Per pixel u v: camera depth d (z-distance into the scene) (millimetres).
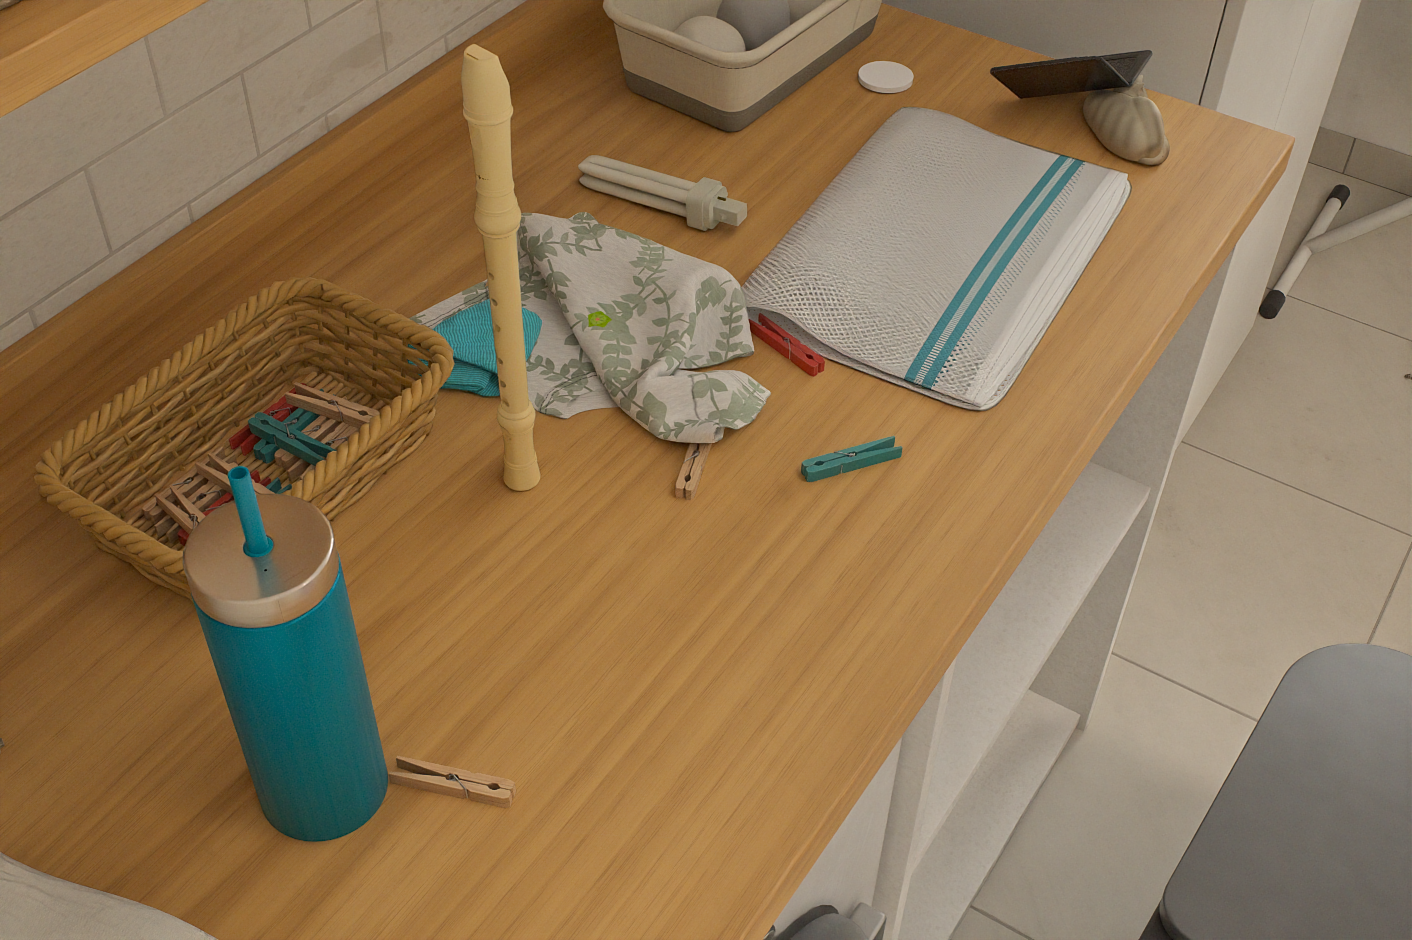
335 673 796
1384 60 2788
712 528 1055
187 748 923
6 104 718
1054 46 1603
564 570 1026
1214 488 2358
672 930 845
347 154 1287
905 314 1203
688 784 911
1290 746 1518
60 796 898
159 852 873
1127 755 2013
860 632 994
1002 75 1390
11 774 907
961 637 1015
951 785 1448
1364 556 2265
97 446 1021
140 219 1144
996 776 1952
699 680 965
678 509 1067
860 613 1005
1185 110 1434
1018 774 1954
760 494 1078
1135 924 1843
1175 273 1261
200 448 1090
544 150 1370
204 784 905
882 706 953
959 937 1829
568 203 1315
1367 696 1562
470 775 902
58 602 1000
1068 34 1586
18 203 1044
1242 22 1486
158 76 1104
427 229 1286
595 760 922
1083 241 1278
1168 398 1640
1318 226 2787
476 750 926
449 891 860
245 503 732
